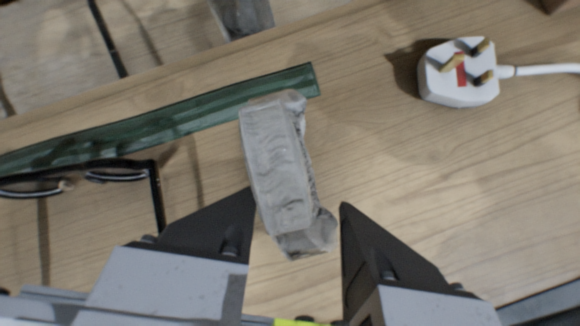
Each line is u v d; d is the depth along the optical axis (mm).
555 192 246
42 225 257
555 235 243
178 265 100
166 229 116
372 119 257
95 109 266
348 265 145
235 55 267
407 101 258
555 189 246
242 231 125
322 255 247
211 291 96
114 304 88
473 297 117
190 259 102
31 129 266
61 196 259
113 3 111
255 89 261
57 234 255
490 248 243
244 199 150
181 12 127
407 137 255
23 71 130
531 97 255
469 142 253
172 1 119
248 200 150
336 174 253
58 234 255
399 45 263
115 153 260
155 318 87
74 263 253
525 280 240
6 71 126
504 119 254
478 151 252
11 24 106
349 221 152
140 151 261
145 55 146
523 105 254
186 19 132
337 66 263
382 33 265
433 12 265
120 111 265
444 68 228
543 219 244
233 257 109
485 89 233
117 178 252
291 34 267
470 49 236
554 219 244
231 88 262
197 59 255
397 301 106
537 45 259
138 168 225
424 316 104
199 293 95
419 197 249
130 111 265
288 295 244
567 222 244
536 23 261
